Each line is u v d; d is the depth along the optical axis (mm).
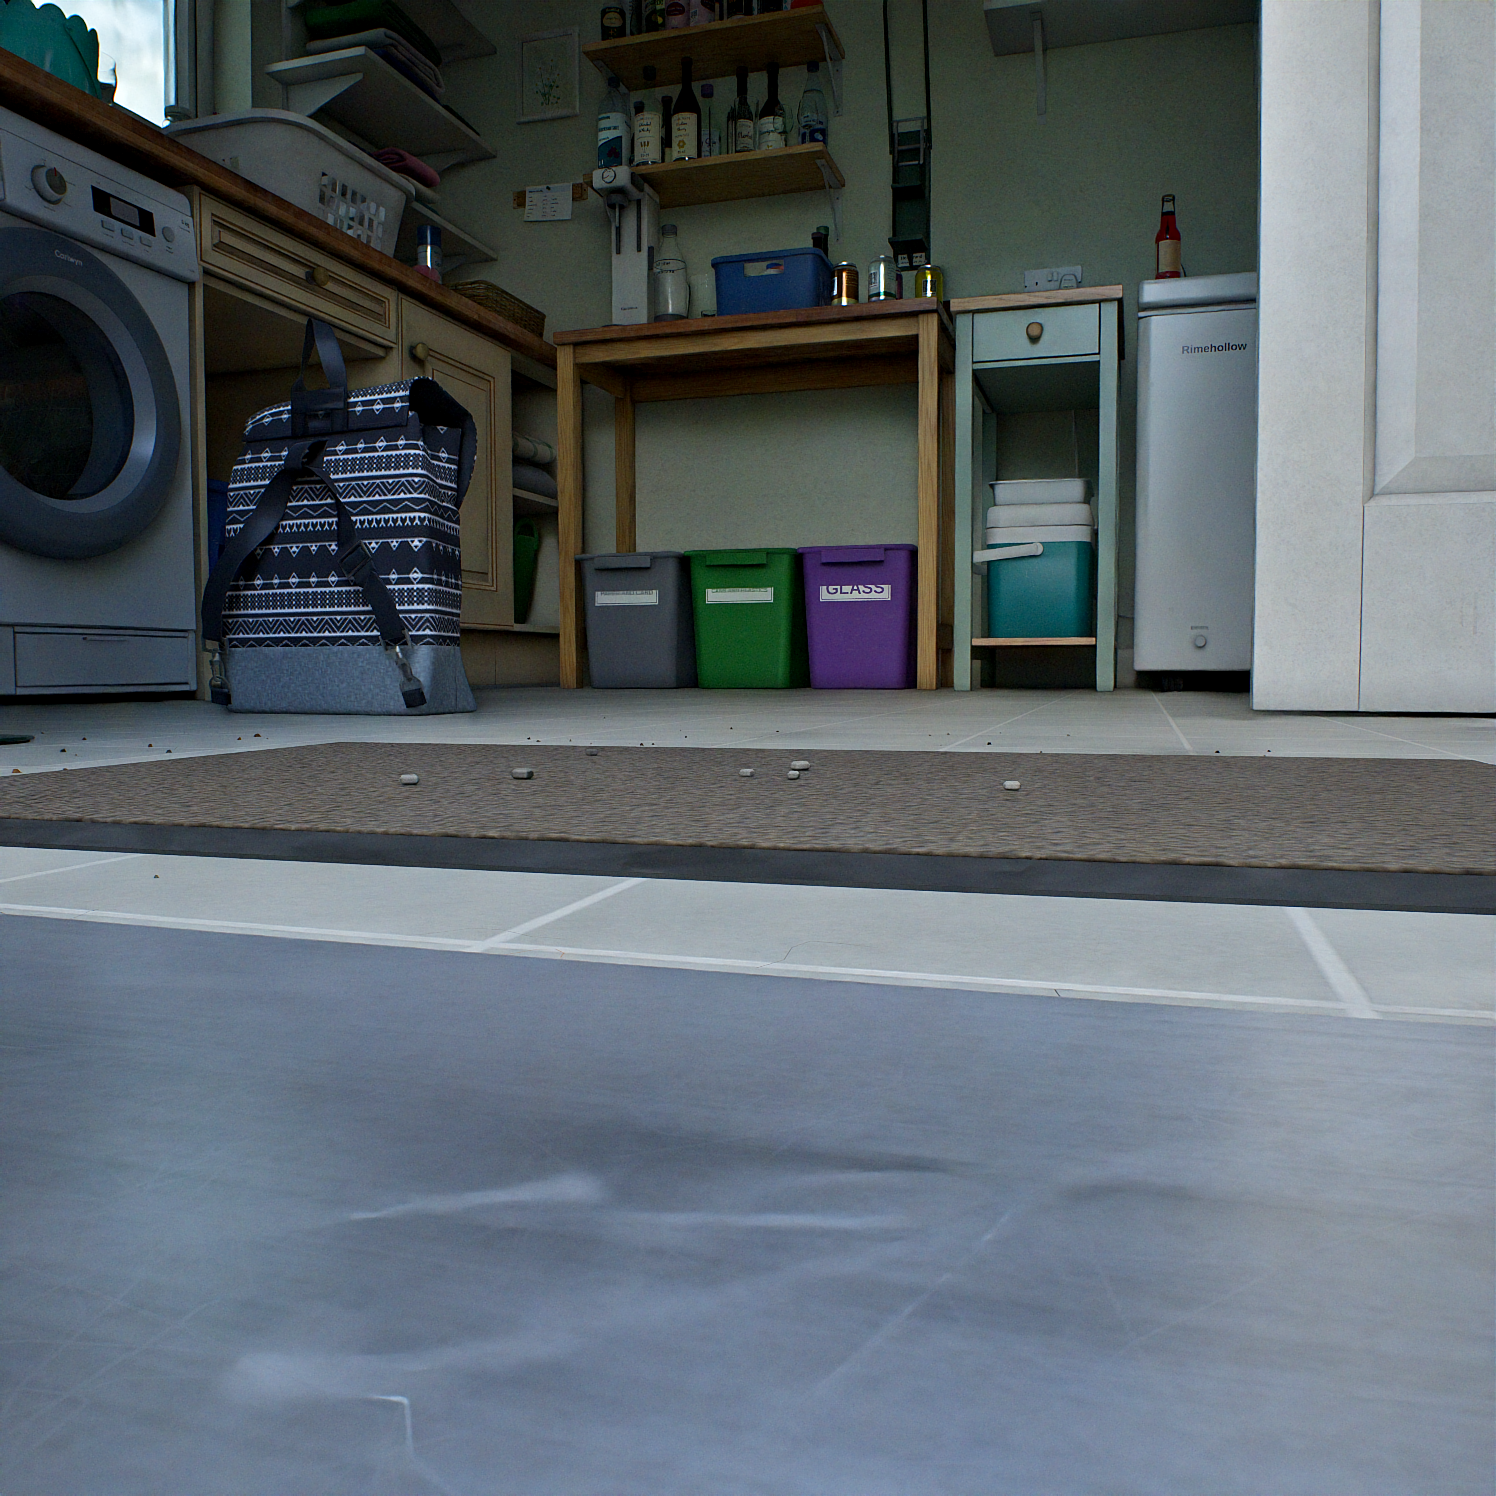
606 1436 67
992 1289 83
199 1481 63
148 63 2834
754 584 2955
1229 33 2944
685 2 3138
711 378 3348
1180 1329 78
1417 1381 71
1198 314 2461
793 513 3348
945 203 3174
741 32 3088
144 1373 73
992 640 2663
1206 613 2492
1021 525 2709
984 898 278
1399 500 1243
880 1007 153
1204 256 2994
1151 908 265
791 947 222
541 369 3261
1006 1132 112
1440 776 514
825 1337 77
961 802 421
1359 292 1240
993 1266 86
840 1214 95
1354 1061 131
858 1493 62
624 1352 76
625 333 3004
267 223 2194
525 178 3526
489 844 336
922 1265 87
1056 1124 113
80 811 399
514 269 3553
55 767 654
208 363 2623
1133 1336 77
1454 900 261
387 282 2563
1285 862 290
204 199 2039
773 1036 141
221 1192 99
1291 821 366
